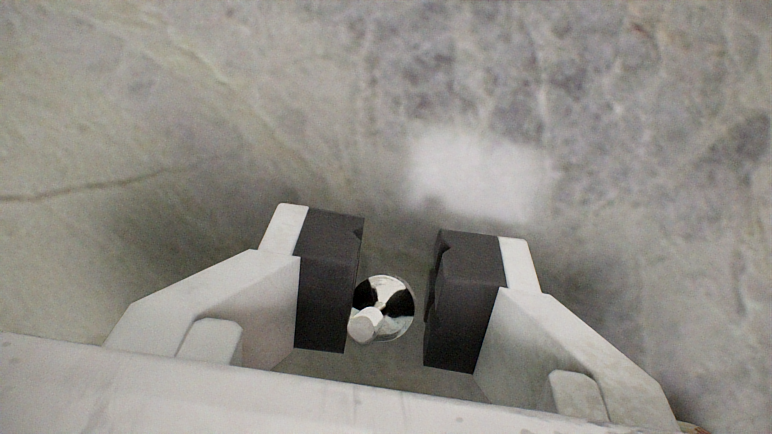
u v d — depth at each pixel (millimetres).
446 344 92
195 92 230
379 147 227
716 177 221
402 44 224
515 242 97
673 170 222
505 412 54
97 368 51
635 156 222
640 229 224
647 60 219
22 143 235
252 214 232
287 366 237
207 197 233
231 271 78
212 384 51
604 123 222
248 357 83
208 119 230
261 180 231
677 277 225
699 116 220
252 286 77
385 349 234
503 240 97
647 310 227
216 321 69
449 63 223
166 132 232
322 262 85
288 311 87
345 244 89
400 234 230
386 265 231
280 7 225
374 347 234
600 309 228
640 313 227
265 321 83
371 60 225
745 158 220
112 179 235
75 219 237
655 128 221
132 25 229
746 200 221
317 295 88
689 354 227
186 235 235
